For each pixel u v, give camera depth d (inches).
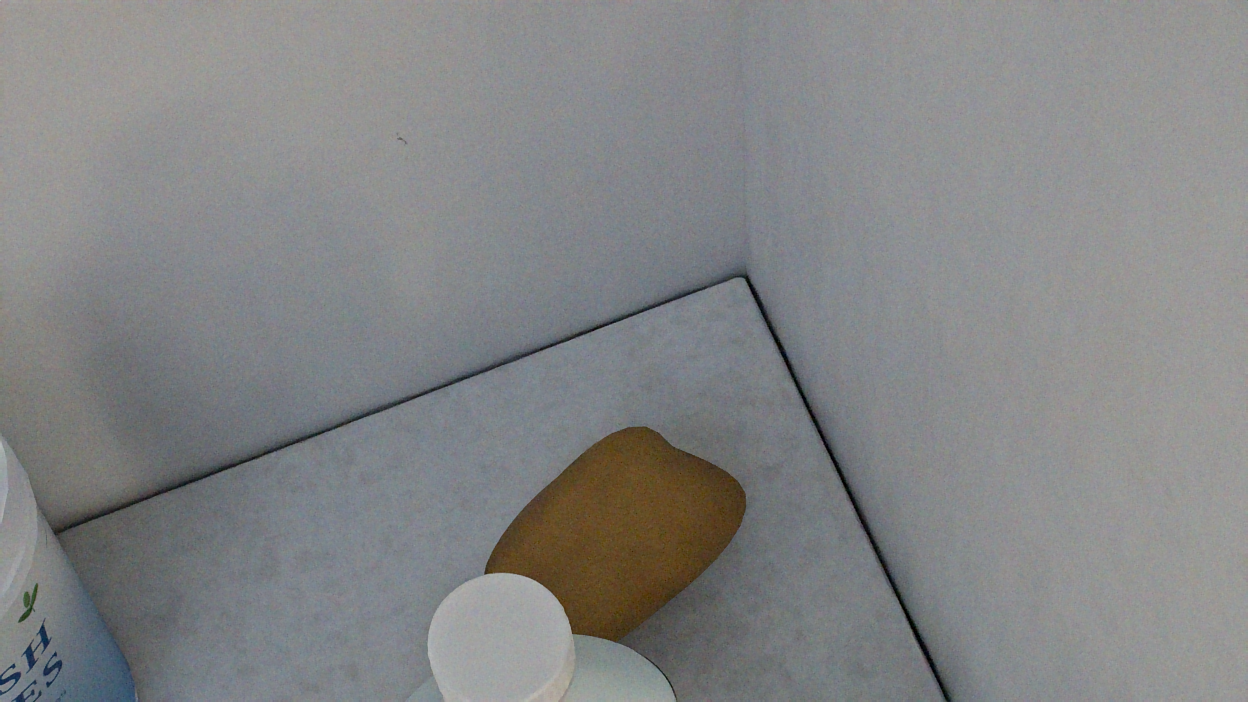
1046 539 25.98
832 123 28.28
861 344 31.01
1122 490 22.81
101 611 34.70
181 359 32.71
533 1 28.90
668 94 31.72
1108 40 18.98
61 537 35.20
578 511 32.82
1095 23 19.11
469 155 31.16
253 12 27.12
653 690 27.01
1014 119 21.87
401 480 35.32
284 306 32.56
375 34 28.29
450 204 31.97
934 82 23.81
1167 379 20.51
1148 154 19.04
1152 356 20.65
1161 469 21.51
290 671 34.19
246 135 29.00
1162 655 23.51
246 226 30.62
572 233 33.78
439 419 35.69
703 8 30.36
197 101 28.09
